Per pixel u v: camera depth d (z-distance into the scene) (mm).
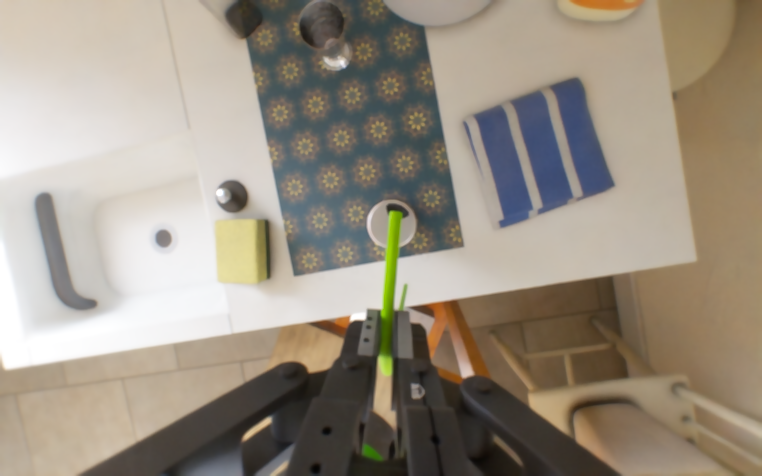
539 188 418
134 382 1526
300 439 71
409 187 444
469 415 92
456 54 427
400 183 445
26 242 554
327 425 75
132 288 641
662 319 1030
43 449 1611
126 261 639
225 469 80
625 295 1177
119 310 626
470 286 443
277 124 461
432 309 1183
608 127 411
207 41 467
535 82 418
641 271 1088
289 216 467
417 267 450
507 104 414
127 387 1532
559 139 413
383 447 500
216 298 566
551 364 1292
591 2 373
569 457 75
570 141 411
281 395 90
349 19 440
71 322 581
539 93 408
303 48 450
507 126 415
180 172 601
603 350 1265
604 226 418
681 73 616
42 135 508
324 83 449
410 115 438
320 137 455
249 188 473
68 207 622
